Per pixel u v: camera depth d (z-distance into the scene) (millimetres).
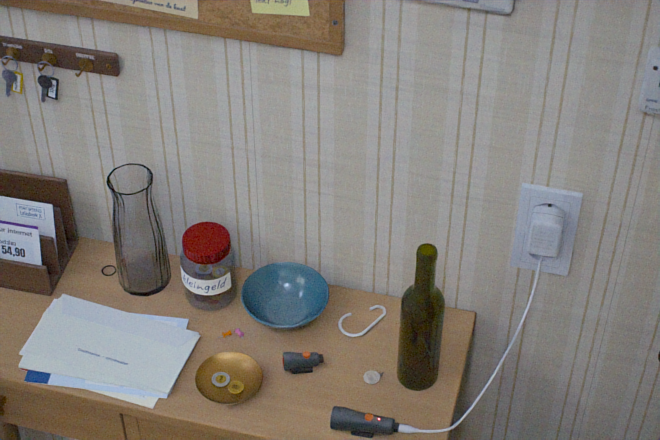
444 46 1530
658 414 1894
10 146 1858
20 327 1799
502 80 1542
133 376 1717
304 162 1725
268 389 1718
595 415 1934
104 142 1800
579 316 1792
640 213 1630
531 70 1520
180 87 1689
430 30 1519
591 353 1839
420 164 1672
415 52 1547
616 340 1806
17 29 1692
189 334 1770
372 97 1615
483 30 1498
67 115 1782
